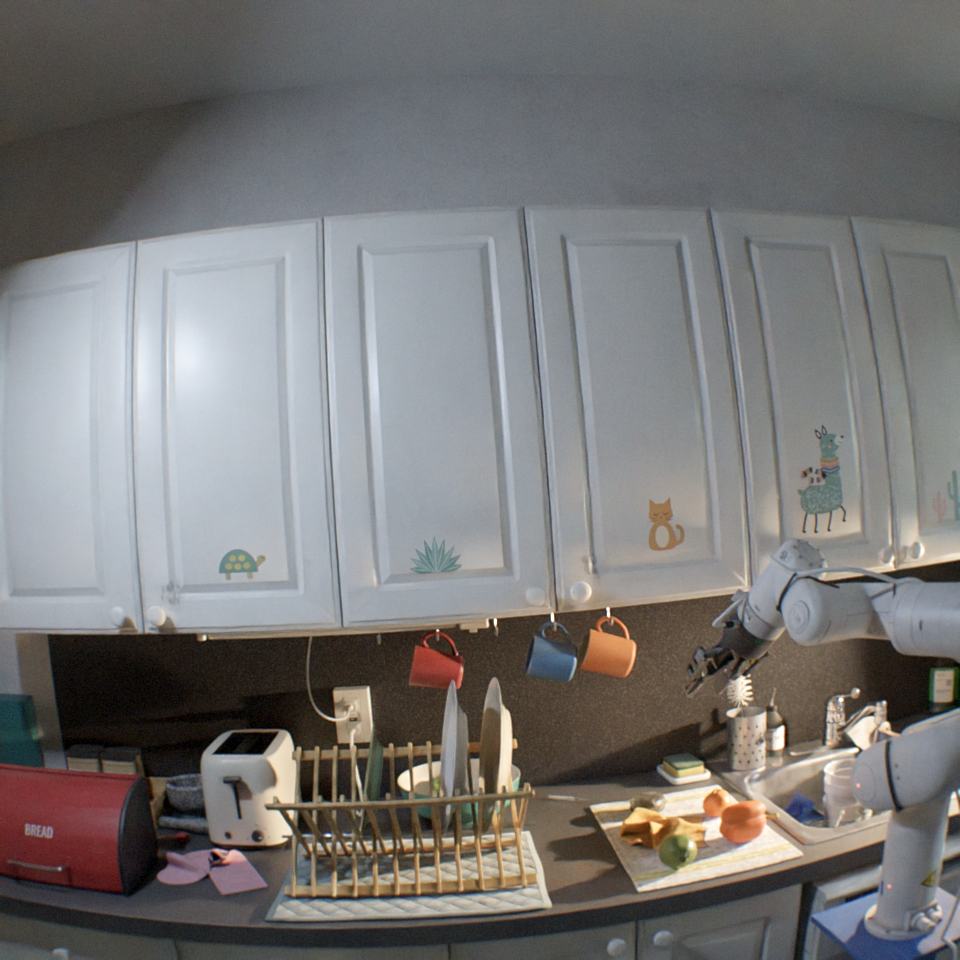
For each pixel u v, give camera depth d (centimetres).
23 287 137.3
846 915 91.5
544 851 128.5
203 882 116.1
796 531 141.4
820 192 181.8
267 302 139.5
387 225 141.6
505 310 141.5
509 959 104.2
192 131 174.4
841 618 88.6
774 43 159.9
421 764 165.7
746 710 166.3
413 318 140.6
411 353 140.1
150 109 174.3
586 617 169.9
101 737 162.0
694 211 145.1
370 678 166.6
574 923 103.3
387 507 137.9
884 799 80.1
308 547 136.7
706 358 142.9
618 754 168.0
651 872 113.1
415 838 119.7
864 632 92.2
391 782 129.0
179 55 152.7
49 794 115.8
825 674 171.7
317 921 103.1
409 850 128.1
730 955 105.7
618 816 141.1
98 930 100.8
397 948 103.5
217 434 137.3
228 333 138.7
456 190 176.3
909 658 173.1
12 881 104.6
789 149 182.2
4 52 131.4
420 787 157.7
